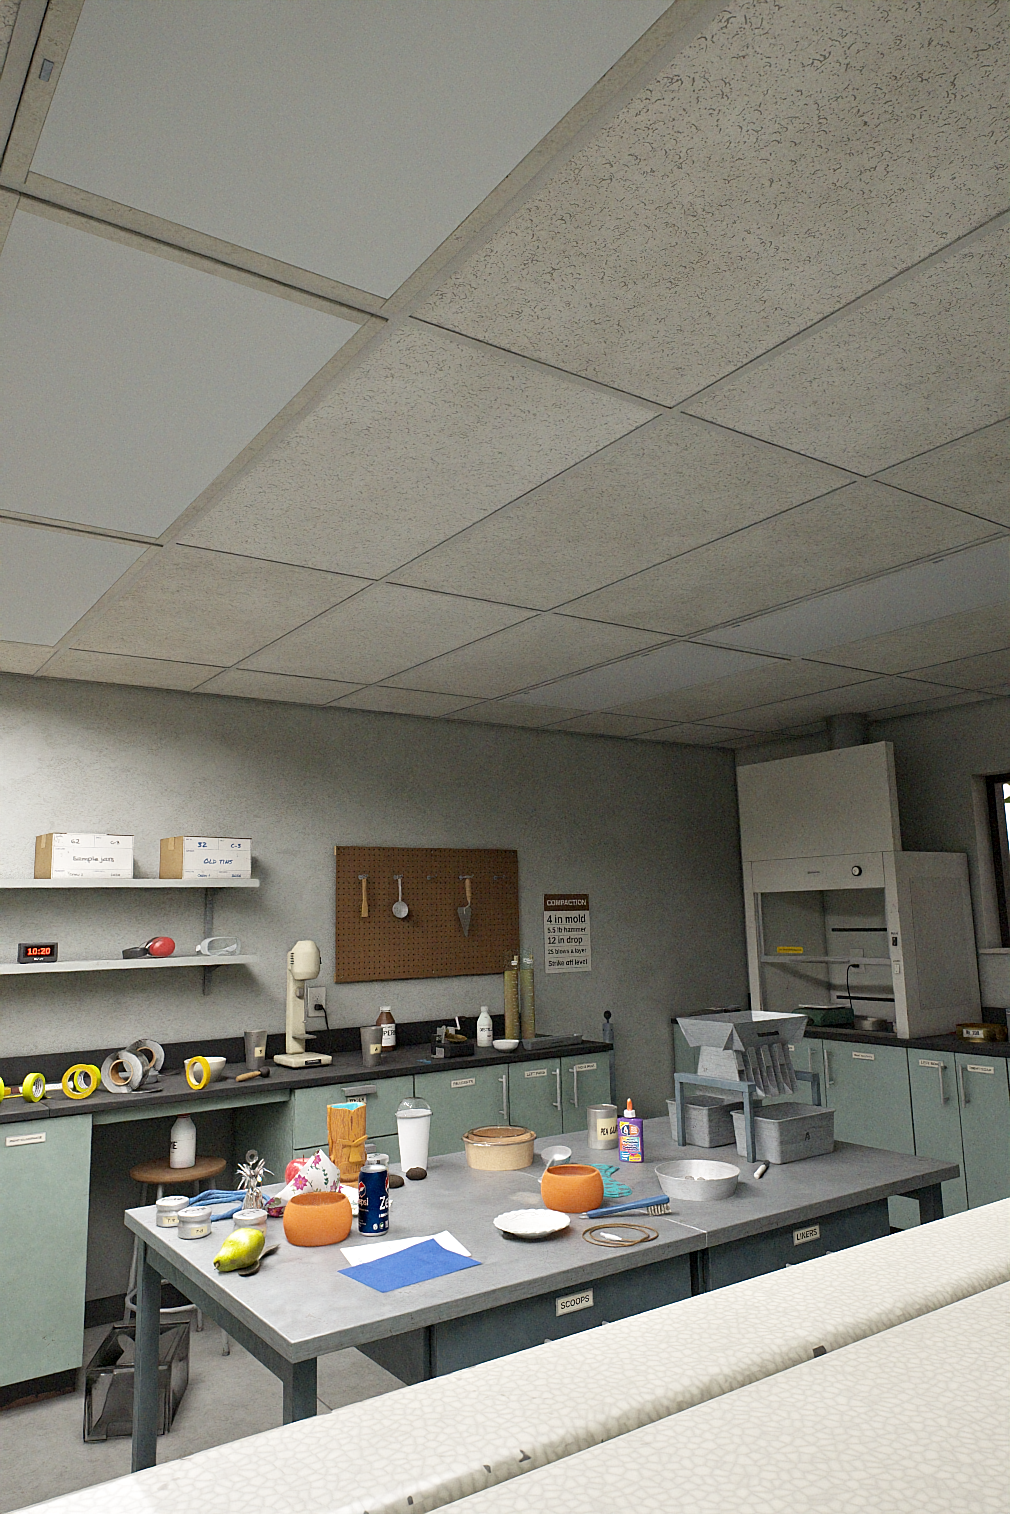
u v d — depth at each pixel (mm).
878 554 2894
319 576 2968
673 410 2029
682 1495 191
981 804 5032
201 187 1379
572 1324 1817
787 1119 2523
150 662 3898
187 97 1229
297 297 1624
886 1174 2393
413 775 4979
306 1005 4504
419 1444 216
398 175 1366
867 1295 293
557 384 1927
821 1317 278
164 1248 2009
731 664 4107
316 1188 2103
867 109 1282
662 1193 2275
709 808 6094
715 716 5214
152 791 4261
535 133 1298
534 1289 1761
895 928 4616
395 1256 1883
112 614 3285
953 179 1409
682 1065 5594
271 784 4560
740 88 1245
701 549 2810
